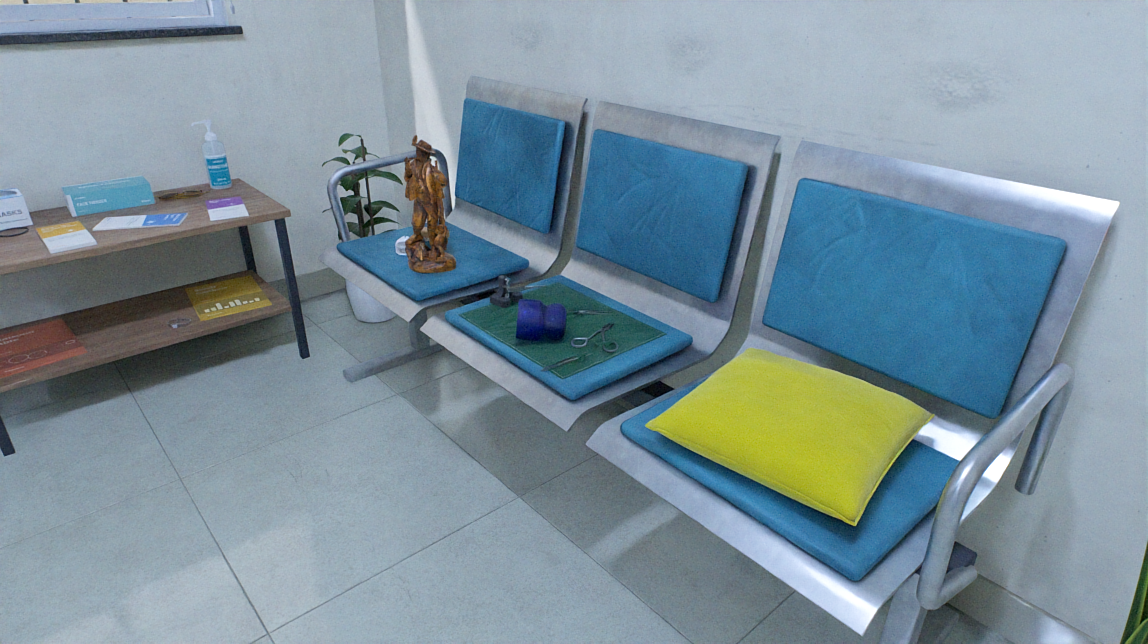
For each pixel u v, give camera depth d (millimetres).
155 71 2124
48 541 1550
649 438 1170
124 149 2141
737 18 1413
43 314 2150
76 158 2069
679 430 1099
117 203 2043
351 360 2275
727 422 1069
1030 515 1257
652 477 1136
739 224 1463
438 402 2062
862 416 1073
